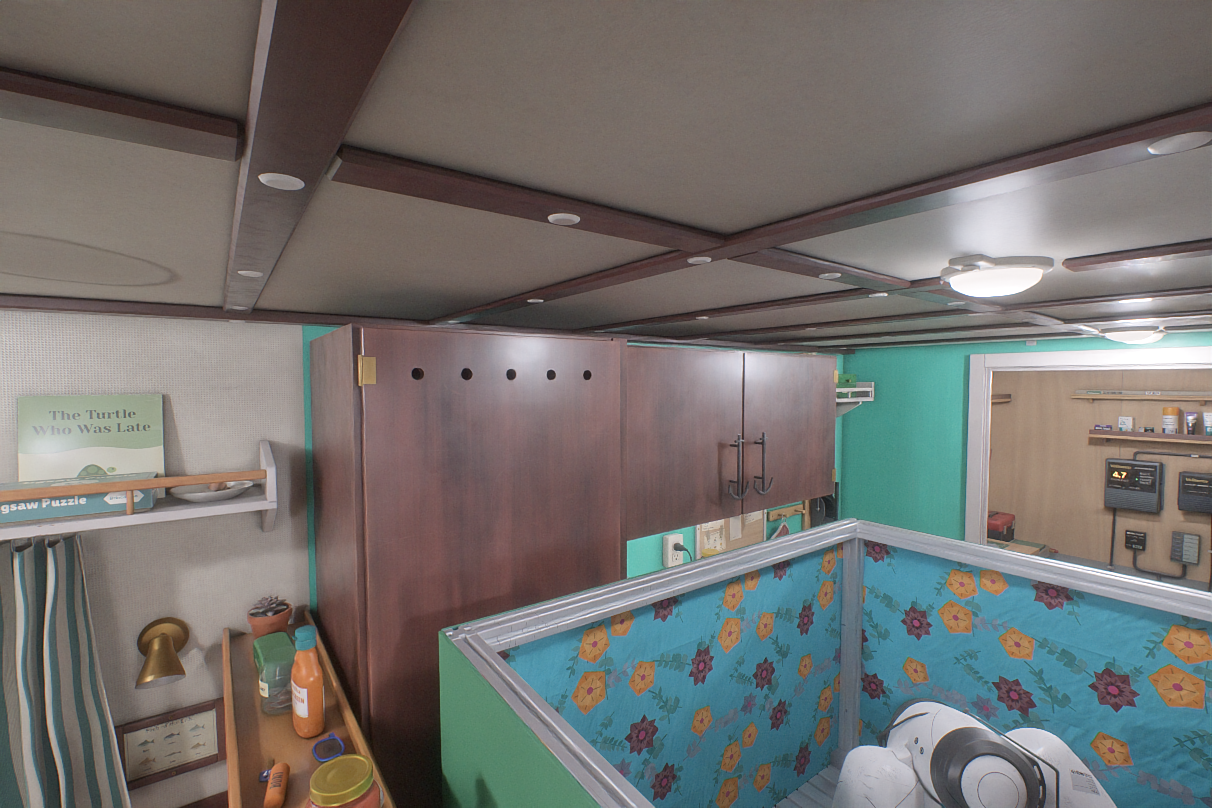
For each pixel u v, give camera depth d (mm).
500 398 1008
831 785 1388
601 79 277
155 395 1074
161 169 387
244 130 317
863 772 667
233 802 672
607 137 343
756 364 1689
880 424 2486
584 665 970
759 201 466
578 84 281
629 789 492
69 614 961
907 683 1368
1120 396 3114
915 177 409
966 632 1254
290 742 825
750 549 1210
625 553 1227
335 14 208
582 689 970
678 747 1119
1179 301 1025
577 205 455
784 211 493
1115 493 3125
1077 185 421
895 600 1390
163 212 486
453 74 271
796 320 1373
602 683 996
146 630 1073
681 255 627
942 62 260
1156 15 222
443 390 942
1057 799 606
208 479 992
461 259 685
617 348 1169
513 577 1036
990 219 513
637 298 1010
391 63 261
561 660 941
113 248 614
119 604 1057
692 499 1537
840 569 1462
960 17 227
